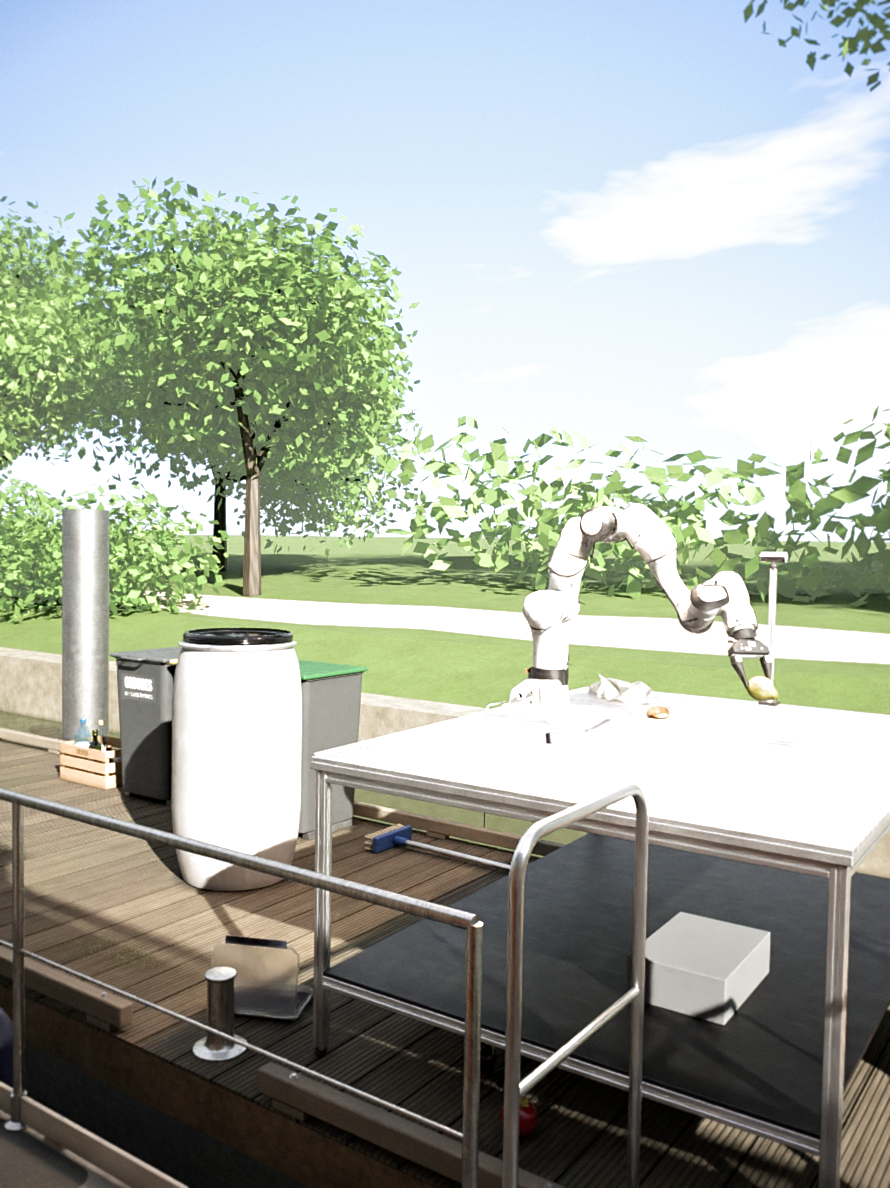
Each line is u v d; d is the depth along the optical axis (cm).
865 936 285.0
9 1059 252.8
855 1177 211.6
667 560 298.8
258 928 342.7
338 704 456.5
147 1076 259.7
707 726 308.9
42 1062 286.5
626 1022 230.8
